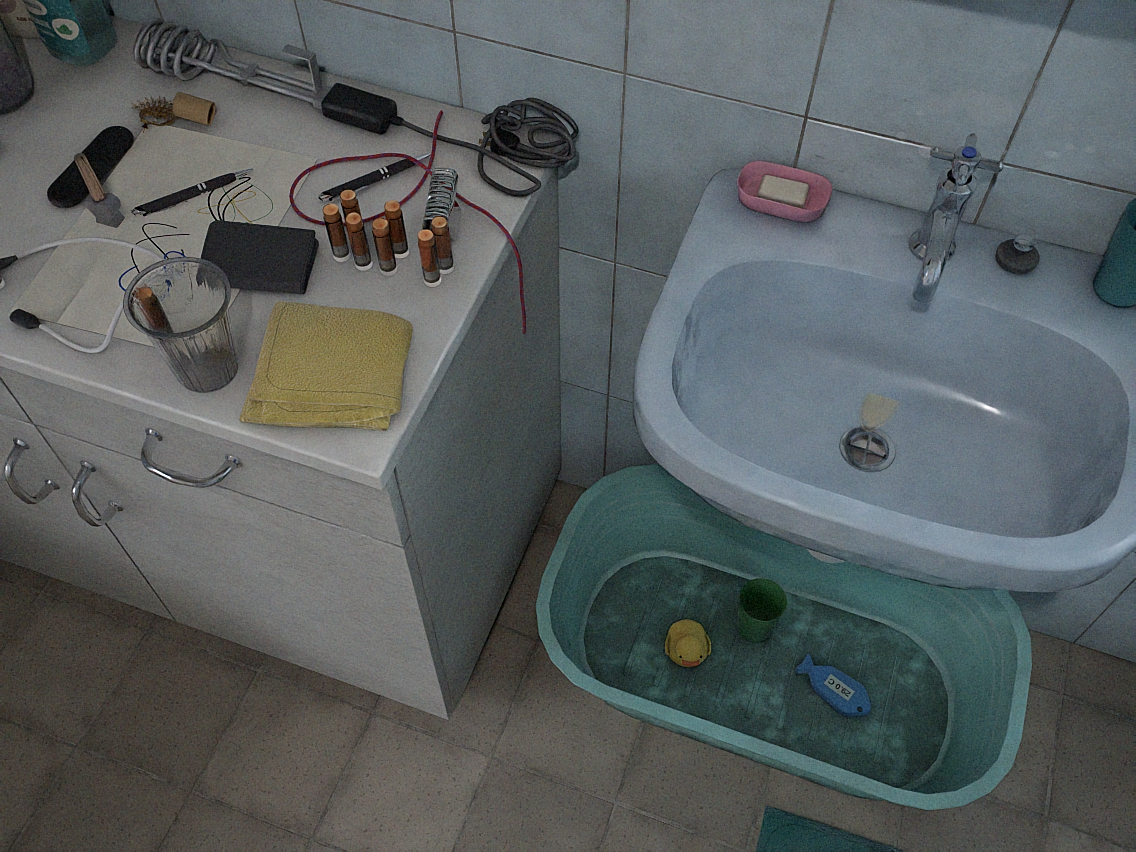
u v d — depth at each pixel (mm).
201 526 1386
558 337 1623
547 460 1805
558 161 1278
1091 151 1092
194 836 1647
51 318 1151
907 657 1795
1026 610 1785
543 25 1198
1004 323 1152
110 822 1658
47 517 1571
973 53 1052
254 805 1671
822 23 1081
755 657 1794
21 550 1750
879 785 1506
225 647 1807
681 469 1060
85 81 1352
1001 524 1148
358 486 1133
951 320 1175
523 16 1198
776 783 1691
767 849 1634
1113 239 1101
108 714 1747
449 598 1466
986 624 1688
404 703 1696
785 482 1026
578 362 1670
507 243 1222
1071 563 981
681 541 1872
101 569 1684
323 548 1303
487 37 1238
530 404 1579
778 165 1217
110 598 1854
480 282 1182
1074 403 1157
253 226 1193
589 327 1592
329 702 1758
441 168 1204
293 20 1321
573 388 1730
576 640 1797
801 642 1806
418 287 1178
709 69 1168
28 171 1268
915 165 1175
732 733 1543
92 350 1115
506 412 1464
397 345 1110
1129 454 1045
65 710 1751
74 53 1347
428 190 1256
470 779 1692
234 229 1189
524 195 1252
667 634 1792
